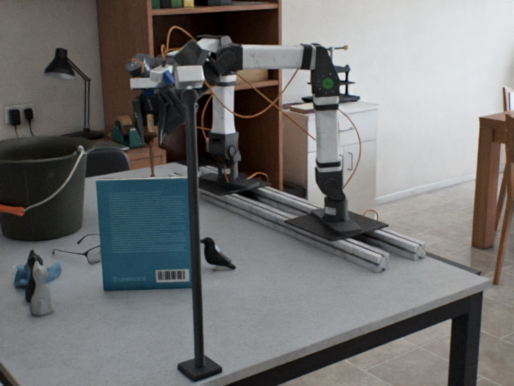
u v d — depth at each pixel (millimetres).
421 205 5312
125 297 1749
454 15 5414
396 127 5308
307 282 1814
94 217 2315
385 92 5172
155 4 3562
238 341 1535
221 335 1561
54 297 1756
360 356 3285
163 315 1656
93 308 1696
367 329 1603
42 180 2053
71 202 2130
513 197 3889
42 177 2049
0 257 2007
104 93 3934
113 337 1561
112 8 3706
